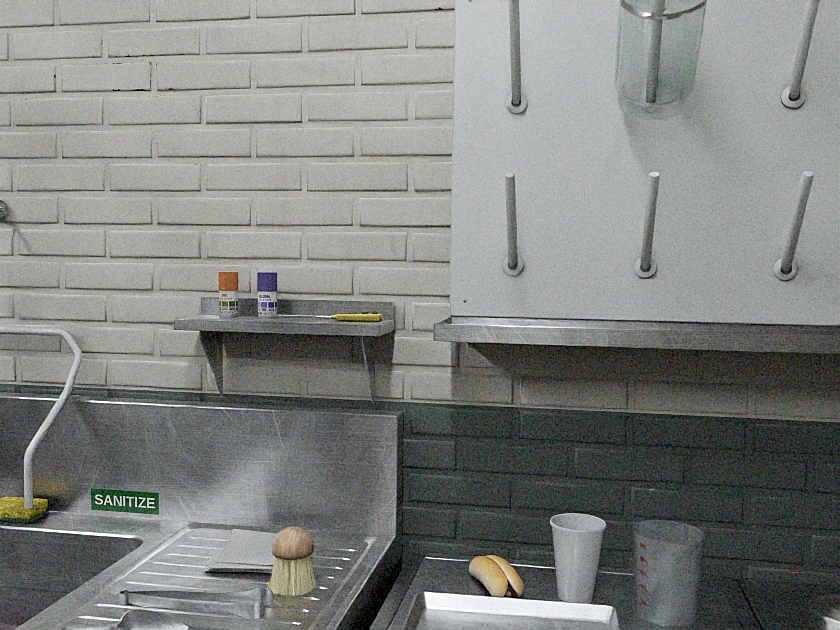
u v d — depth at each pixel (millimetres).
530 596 1436
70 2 1711
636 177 1511
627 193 1516
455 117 1564
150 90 1695
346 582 1378
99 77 1712
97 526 1644
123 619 1166
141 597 1282
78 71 1719
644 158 1506
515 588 1411
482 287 1575
